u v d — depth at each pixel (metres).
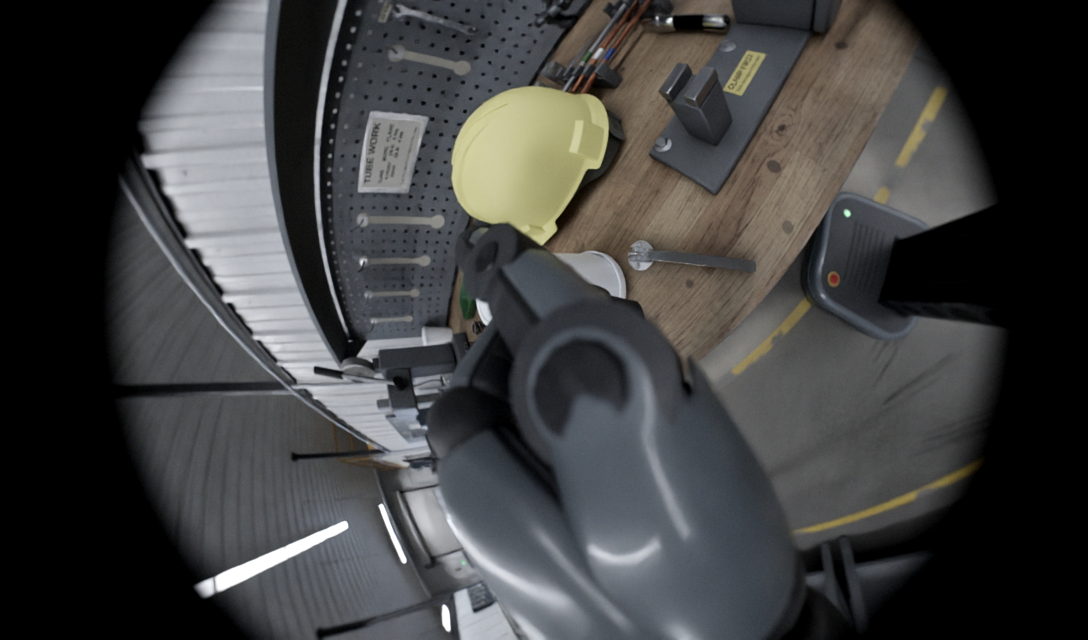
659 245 0.199
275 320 0.348
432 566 2.933
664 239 0.193
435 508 5.366
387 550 2.081
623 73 0.180
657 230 0.198
